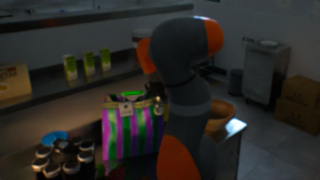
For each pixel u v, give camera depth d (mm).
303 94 3263
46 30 1325
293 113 3385
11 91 1122
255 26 4003
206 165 866
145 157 1503
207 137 943
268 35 3894
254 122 3505
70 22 1392
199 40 747
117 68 1483
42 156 1034
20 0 4086
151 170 1411
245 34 4153
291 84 3358
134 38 1541
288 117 3446
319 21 3376
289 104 3394
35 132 1415
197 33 745
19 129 1353
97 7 5000
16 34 1236
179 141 819
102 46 1568
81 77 1352
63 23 1367
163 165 833
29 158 1401
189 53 748
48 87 1233
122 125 1412
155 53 745
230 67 4501
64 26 1382
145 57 1090
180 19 759
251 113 3715
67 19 1377
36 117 1399
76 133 1562
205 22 771
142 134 1441
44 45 1336
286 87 3421
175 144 822
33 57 1314
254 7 3941
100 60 1431
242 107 3862
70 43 1428
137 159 1485
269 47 3544
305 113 3277
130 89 1801
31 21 1260
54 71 1390
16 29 1224
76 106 1547
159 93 1290
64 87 1240
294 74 3764
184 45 735
